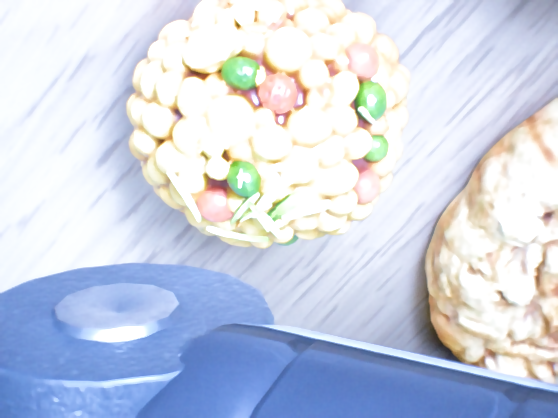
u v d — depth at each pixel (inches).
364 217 9.19
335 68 8.75
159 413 2.69
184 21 9.16
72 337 2.89
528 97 10.72
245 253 11.23
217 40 8.63
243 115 8.55
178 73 8.78
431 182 11.13
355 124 8.70
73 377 2.71
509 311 11.17
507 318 11.21
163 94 8.74
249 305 3.02
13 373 2.75
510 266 10.95
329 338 2.84
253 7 8.75
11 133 9.91
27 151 10.05
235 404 2.63
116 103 9.93
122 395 2.71
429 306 12.16
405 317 12.19
